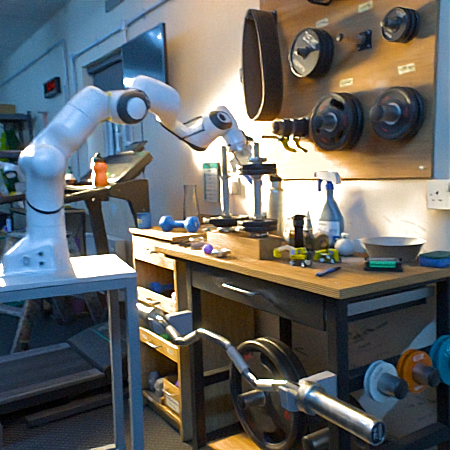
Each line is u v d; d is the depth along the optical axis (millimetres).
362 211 1853
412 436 1493
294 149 1968
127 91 1675
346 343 1292
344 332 1286
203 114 2691
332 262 1535
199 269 1815
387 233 1772
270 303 1487
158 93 1761
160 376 2546
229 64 2455
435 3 1541
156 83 1763
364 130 1791
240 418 1922
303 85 2022
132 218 3602
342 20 1834
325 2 1893
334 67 1881
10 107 5492
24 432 2396
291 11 2045
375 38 1724
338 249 1642
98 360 2750
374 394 1311
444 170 1577
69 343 3105
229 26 2428
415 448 1469
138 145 2882
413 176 1646
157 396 2497
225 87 2500
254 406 1850
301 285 1328
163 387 2439
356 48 1792
